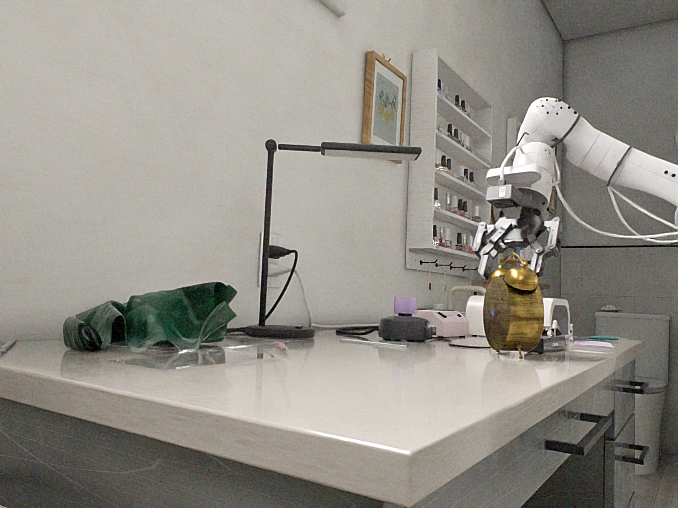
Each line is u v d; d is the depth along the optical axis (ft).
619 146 3.134
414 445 1.021
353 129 4.933
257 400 1.381
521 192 3.011
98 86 2.863
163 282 3.199
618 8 10.899
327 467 1.066
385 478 0.998
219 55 3.577
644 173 3.060
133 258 3.032
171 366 1.916
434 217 6.255
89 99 2.820
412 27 5.938
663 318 10.255
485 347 3.200
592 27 11.685
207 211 3.484
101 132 2.875
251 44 3.830
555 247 2.816
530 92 9.930
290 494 1.148
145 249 3.097
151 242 3.131
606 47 11.818
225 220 3.614
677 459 10.244
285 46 4.140
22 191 2.541
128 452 1.436
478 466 1.447
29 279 2.566
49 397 1.594
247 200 3.788
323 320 4.531
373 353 2.650
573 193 11.929
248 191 3.797
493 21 8.214
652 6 10.774
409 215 5.779
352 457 1.038
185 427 1.285
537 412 1.694
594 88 11.878
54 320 2.663
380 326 3.567
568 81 12.184
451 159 6.726
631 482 4.343
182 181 3.319
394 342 3.356
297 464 1.105
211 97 3.517
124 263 2.985
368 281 5.138
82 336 2.180
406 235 5.794
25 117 2.554
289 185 4.171
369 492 1.013
